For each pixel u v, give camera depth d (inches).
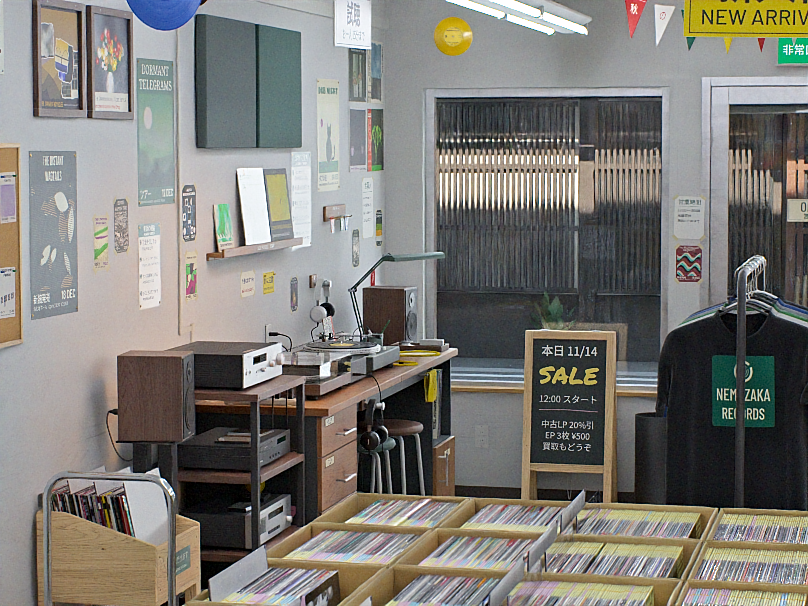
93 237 256.89
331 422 289.76
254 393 263.47
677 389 224.91
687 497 225.78
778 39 380.79
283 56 328.77
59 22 244.44
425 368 342.79
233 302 312.20
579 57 392.26
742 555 140.98
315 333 356.96
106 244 261.16
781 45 380.74
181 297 288.04
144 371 254.81
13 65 232.64
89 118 254.99
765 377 222.11
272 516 274.72
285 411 285.75
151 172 276.52
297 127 337.20
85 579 237.90
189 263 292.18
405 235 403.55
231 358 265.73
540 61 394.18
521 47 394.88
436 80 399.53
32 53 237.60
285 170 336.86
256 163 322.21
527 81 395.12
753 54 384.11
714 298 389.75
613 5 389.86
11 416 233.85
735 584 130.24
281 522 278.96
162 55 279.99
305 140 348.77
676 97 388.30
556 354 391.03
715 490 224.94
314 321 351.47
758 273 235.80
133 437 255.67
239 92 307.04
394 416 355.52
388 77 401.86
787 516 155.86
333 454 291.38
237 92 306.11
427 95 402.63
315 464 285.70
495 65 396.42
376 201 397.39
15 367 234.70
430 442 354.30
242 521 267.15
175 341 287.18
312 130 352.85
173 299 286.08
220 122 298.65
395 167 402.96
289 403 286.75
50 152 243.22
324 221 360.36
